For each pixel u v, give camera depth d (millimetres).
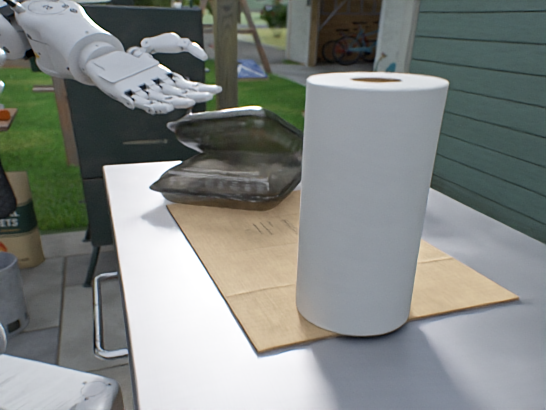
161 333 519
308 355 489
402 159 434
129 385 1607
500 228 785
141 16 1797
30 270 2287
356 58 11173
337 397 439
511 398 446
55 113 5551
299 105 6340
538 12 2437
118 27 1790
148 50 673
